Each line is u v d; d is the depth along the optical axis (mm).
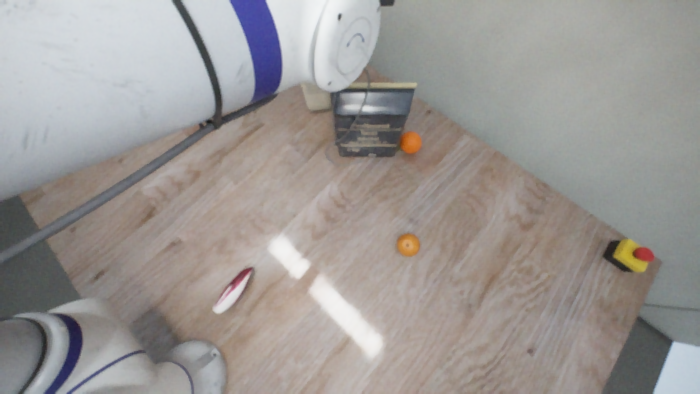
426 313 674
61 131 107
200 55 135
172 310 688
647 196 823
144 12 115
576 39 656
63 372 384
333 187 811
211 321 677
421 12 898
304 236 755
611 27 595
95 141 120
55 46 97
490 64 863
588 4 594
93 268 733
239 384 624
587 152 854
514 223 757
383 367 631
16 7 90
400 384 618
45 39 95
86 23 102
